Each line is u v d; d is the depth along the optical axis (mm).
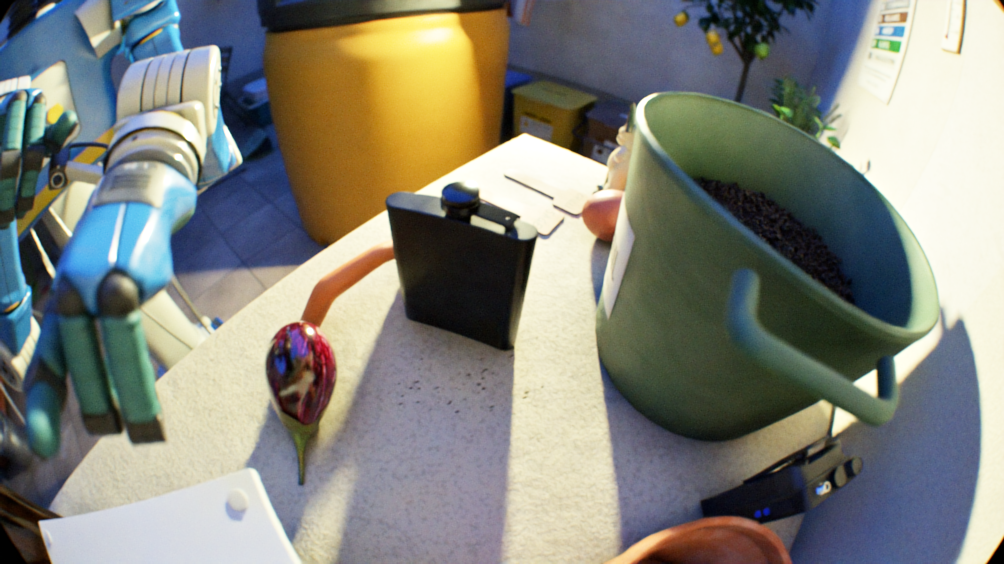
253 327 302
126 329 72
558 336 330
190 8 1445
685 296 181
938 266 183
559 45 2009
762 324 145
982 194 111
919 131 248
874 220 218
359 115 1032
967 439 68
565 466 249
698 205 149
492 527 213
